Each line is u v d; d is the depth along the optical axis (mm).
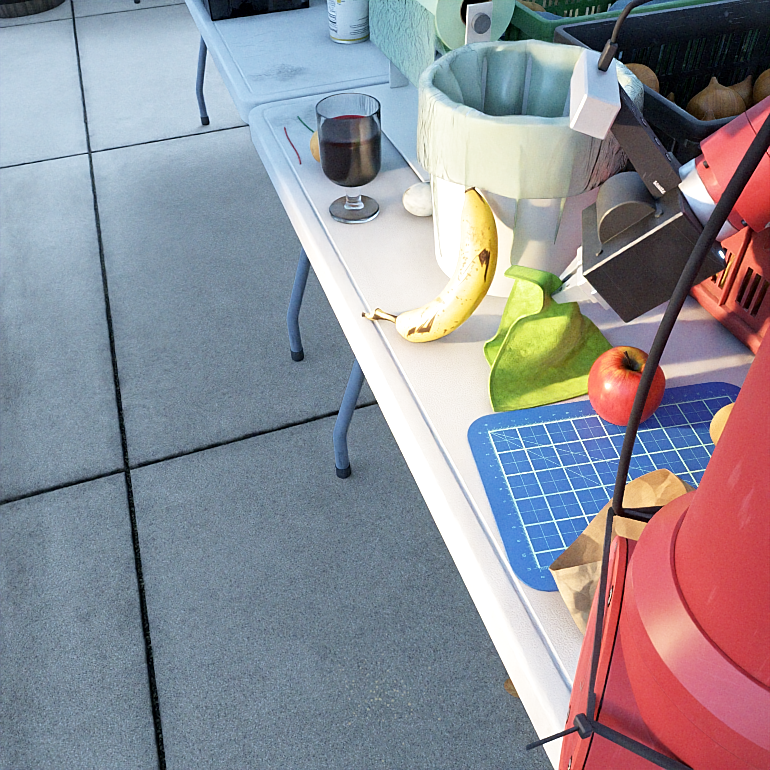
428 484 618
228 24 1428
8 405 1727
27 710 1211
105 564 1408
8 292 2050
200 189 2438
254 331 1900
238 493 1523
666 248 519
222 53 1318
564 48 761
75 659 1273
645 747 254
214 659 1266
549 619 517
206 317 1947
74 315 1968
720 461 220
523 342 652
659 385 608
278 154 1032
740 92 969
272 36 1374
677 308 241
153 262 2138
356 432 1637
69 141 2720
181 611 1333
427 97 703
